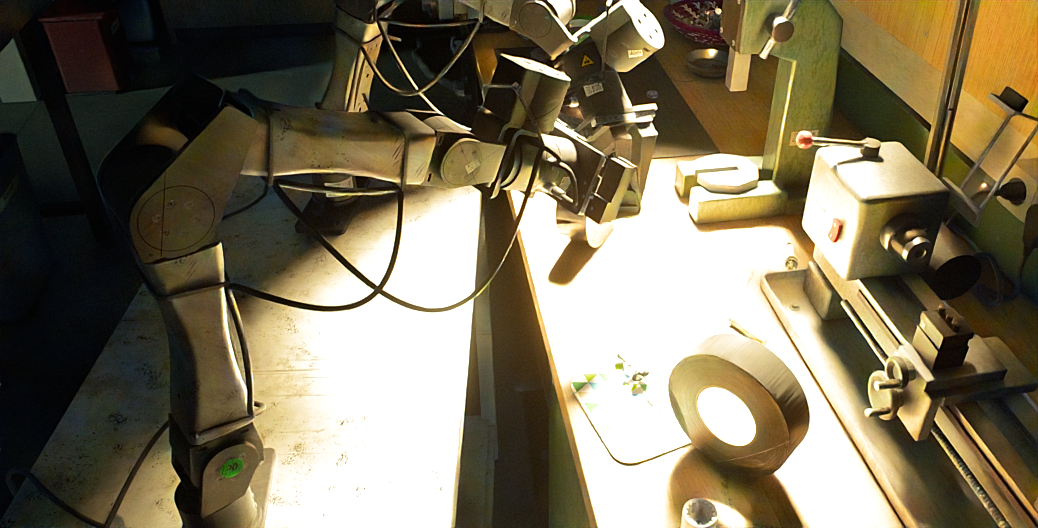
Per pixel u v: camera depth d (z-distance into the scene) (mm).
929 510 885
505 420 2031
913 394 879
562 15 1036
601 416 974
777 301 1133
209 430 738
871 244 1008
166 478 895
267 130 652
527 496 1853
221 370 720
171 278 652
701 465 926
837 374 1048
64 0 3285
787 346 1092
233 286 680
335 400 996
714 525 820
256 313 1117
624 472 913
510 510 1821
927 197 988
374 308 1135
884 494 905
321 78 3540
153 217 615
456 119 3292
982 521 877
